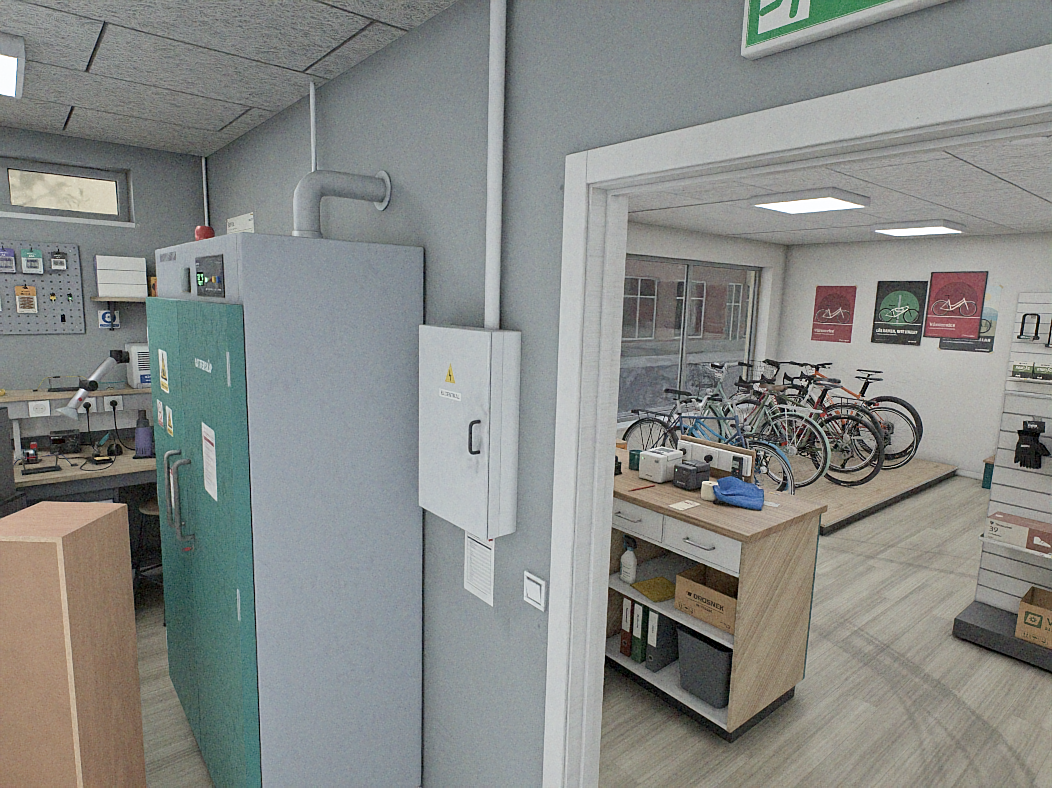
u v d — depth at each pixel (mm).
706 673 2665
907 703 2900
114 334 3662
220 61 2218
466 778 1984
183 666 2445
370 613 1976
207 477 1886
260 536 1721
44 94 2674
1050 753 2604
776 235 7195
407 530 2021
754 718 2698
